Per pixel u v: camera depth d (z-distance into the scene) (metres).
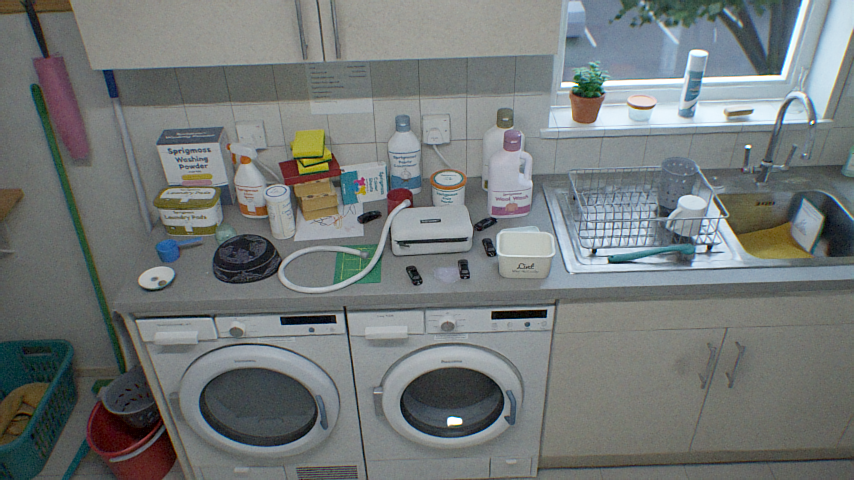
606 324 1.991
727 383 2.147
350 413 2.227
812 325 2.007
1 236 2.501
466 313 1.969
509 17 1.742
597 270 1.935
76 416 2.748
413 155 2.203
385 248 2.054
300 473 2.413
